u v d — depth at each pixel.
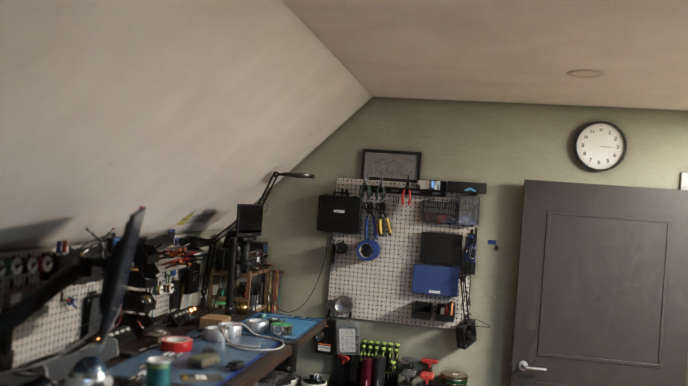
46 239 2.344
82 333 2.588
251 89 2.528
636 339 3.587
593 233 3.626
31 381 1.921
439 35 2.388
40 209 2.118
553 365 3.645
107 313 1.738
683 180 3.614
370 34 2.447
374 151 3.932
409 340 3.894
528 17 2.082
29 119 1.664
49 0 1.364
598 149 3.693
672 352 3.561
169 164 2.574
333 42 2.619
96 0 1.467
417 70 3.059
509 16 2.086
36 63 1.502
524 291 3.672
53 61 1.539
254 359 2.572
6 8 1.299
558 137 3.756
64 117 1.770
